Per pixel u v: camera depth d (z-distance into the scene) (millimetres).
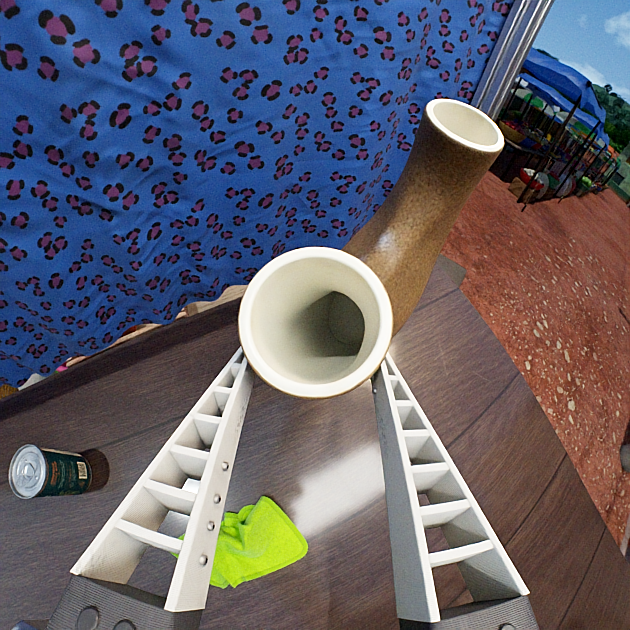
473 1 166
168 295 380
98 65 109
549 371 1540
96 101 128
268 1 130
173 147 215
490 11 184
